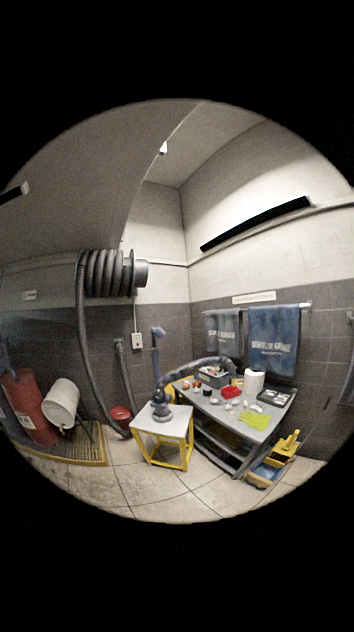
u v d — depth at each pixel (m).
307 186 0.306
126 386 1.198
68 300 1.256
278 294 0.903
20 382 0.436
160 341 1.812
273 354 0.814
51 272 1.113
